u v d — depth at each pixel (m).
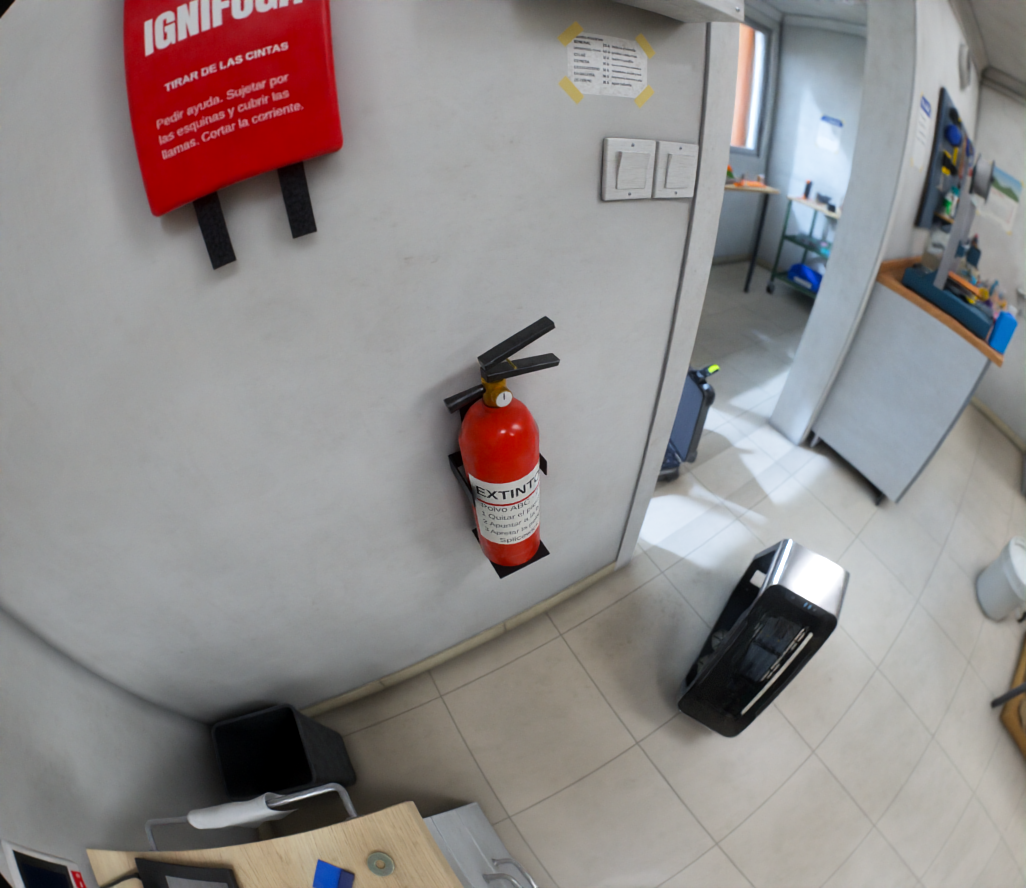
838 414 1.512
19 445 0.217
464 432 0.524
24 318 0.172
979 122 0.976
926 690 0.844
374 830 0.286
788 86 2.190
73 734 0.275
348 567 0.656
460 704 1.020
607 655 1.122
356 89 0.261
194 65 0.146
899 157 0.773
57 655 0.341
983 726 0.640
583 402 0.707
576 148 0.408
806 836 0.630
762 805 0.738
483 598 0.978
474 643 1.120
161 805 0.380
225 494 0.445
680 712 0.980
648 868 0.658
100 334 0.249
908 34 0.434
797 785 0.757
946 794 0.530
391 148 0.318
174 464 0.379
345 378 0.453
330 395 0.455
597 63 0.338
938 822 0.466
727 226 3.124
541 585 1.103
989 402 1.839
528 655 1.129
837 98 1.898
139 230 0.225
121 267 0.232
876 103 0.724
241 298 0.330
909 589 1.140
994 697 0.697
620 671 1.084
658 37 0.335
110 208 0.192
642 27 0.319
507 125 0.355
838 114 1.983
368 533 0.632
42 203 0.132
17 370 0.187
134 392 0.305
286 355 0.395
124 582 0.403
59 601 0.328
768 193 2.338
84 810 0.177
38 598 0.295
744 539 1.384
